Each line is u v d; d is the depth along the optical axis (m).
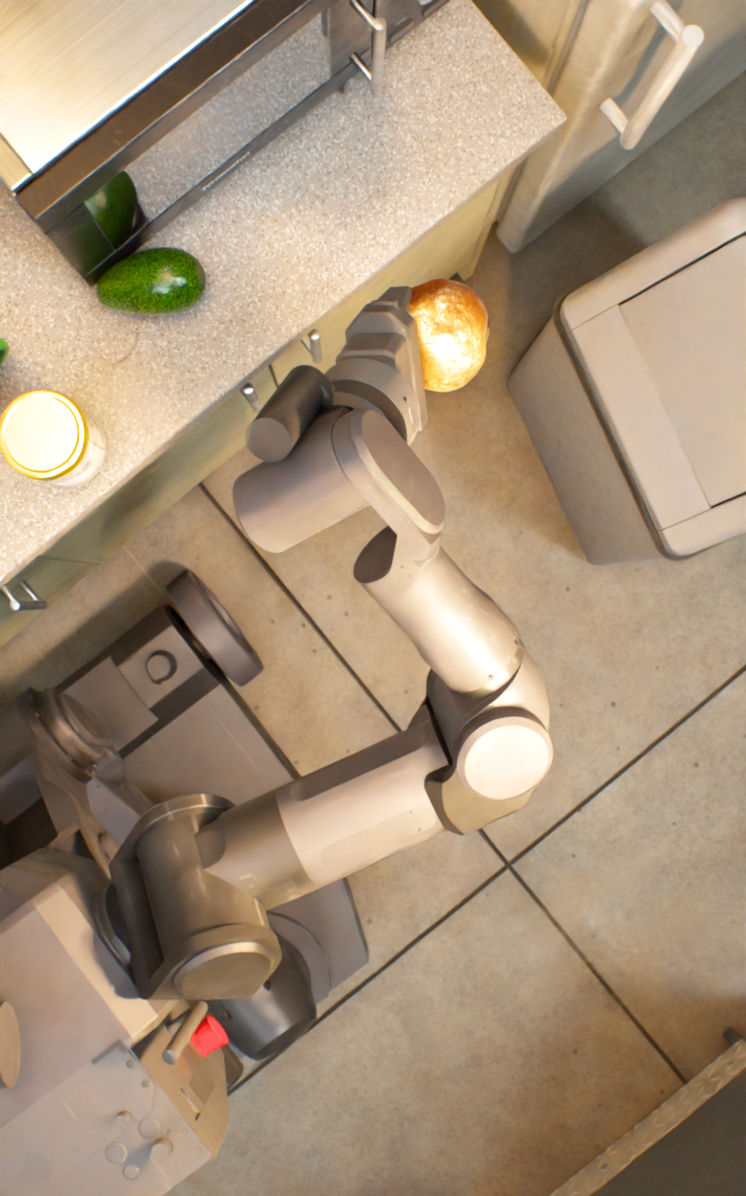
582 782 2.452
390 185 1.522
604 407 1.797
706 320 1.656
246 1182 2.445
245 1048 2.107
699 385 1.691
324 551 2.434
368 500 1.044
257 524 1.074
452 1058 2.452
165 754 2.262
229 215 1.518
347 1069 2.447
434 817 1.188
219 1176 2.444
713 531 1.745
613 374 1.766
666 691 2.454
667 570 2.452
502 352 2.439
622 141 1.721
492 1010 2.453
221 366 1.520
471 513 2.441
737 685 2.458
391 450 1.055
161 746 2.261
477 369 1.288
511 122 1.525
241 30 1.230
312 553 2.434
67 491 1.517
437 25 1.522
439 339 1.246
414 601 1.104
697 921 2.462
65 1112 1.185
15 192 1.228
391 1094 2.450
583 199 2.439
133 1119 1.187
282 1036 2.089
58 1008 1.189
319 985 2.254
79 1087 1.186
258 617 2.433
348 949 2.274
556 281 2.440
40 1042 1.188
